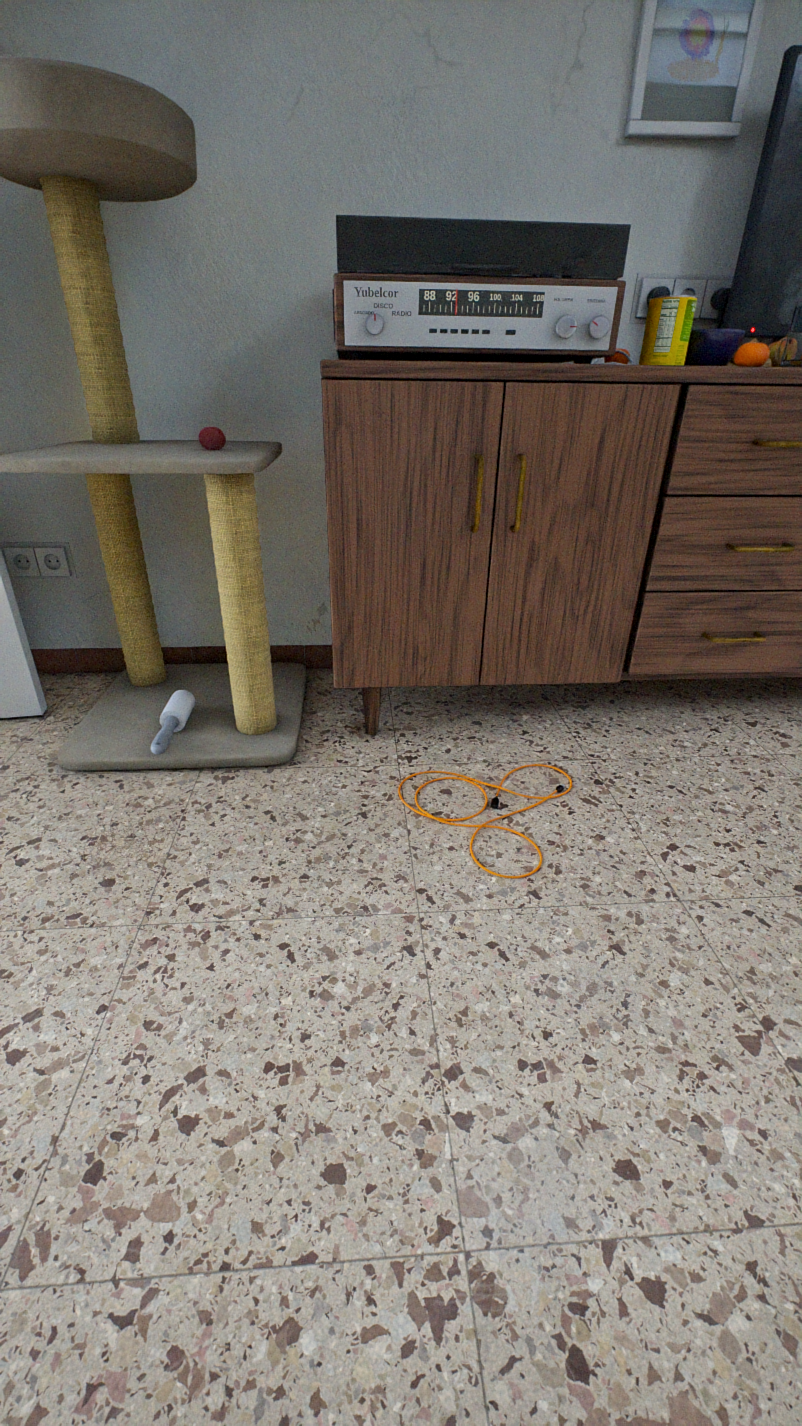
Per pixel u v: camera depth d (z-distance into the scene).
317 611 1.594
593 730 1.382
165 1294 0.514
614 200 1.230
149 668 1.460
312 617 1.601
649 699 1.526
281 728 1.306
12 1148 0.611
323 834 1.048
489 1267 0.532
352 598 1.143
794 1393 0.467
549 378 0.991
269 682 1.246
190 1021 0.735
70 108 0.833
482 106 1.149
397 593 1.145
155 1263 0.532
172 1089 0.664
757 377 1.012
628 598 1.182
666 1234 0.555
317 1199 0.575
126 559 1.333
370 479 1.046
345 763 1.248
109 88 0.840
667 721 1.424
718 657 1.257
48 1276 0.523
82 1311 0.504
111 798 1.132
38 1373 0.472
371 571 1.121
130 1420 0.451
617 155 1.197
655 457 1.061
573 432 1.033
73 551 1.479
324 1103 0.653
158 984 0.780
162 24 1.068
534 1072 0.685
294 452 1.409
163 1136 0.622
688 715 1.452
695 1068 0.691
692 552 1.147
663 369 0.997
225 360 1.314
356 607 1.152
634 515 1.106
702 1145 0.621
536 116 1.161
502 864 0.986
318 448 1.409
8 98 0.823
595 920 0.884
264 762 1.220
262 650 1.202
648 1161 0.607
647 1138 0.626
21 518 1.436
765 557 1.162
